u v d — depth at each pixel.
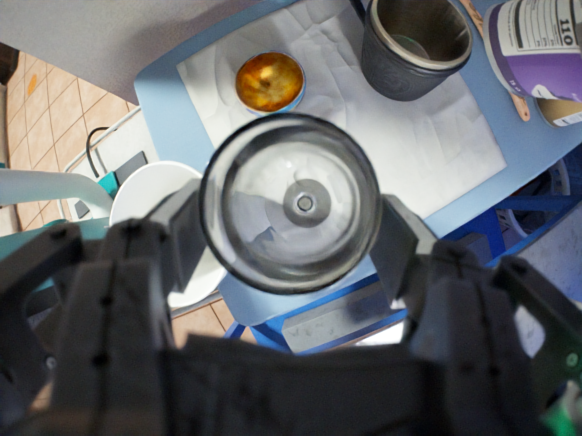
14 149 1.352
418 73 0.193
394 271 0.075
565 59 0.077
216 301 1.251
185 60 0.294
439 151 0.276
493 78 0.263
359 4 0.235
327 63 0.281
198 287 0.187
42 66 1.297
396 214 0.077
